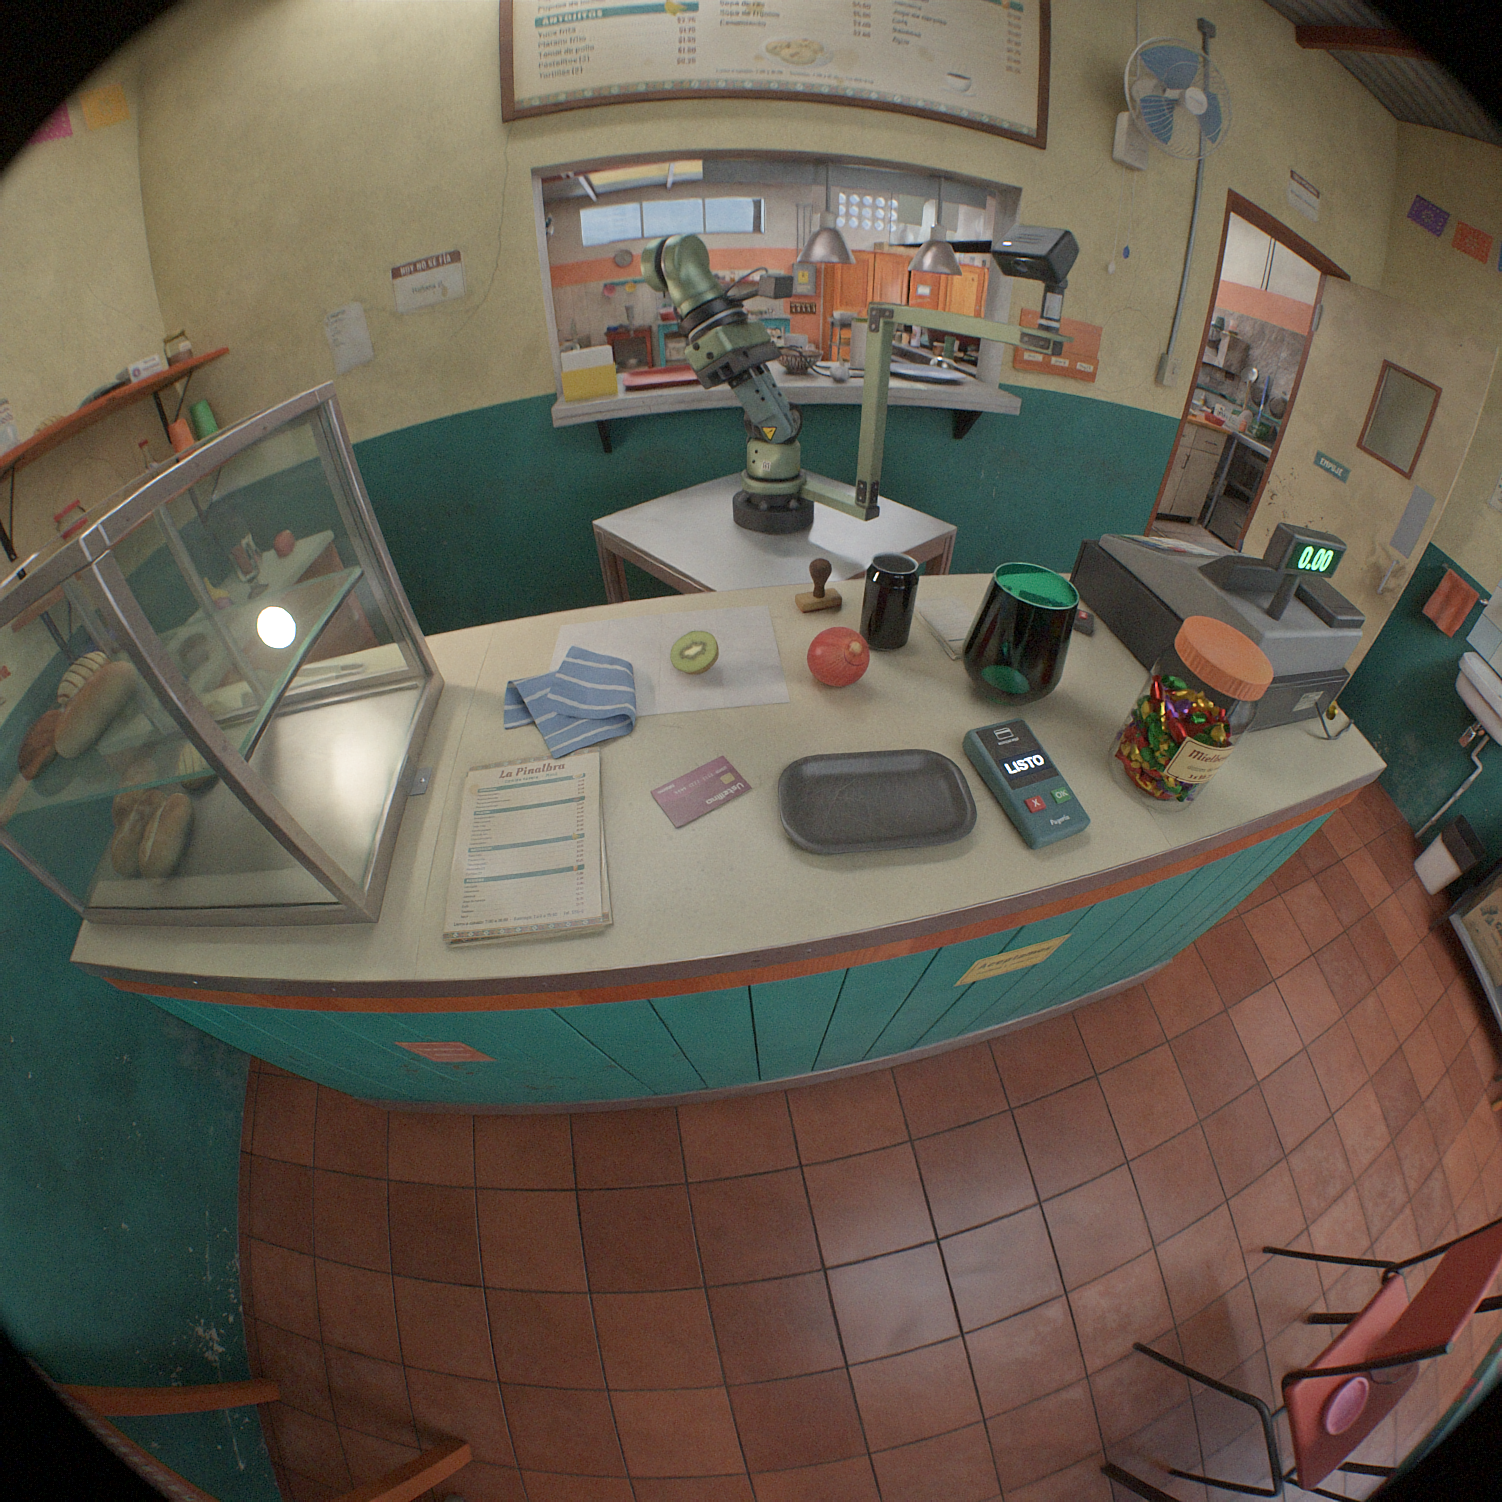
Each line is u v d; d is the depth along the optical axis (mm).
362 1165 895
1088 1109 1040
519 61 522
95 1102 437
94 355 441
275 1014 486
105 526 150
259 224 593
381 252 814
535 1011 520
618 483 1493
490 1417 508
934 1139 1035
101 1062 502
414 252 849
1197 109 485
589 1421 547
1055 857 498
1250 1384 391
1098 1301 702
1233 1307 581
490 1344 649
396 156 626
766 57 629
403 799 532
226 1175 726
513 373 1181
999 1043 1183
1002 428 1529
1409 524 1148
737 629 744
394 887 469
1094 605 790
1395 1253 456
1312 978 1164
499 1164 964
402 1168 914
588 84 624
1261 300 2455
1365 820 1560
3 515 328
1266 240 2084
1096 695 662
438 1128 1001
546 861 490
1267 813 522
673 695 653
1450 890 1251
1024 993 888
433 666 643
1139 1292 692
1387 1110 792
